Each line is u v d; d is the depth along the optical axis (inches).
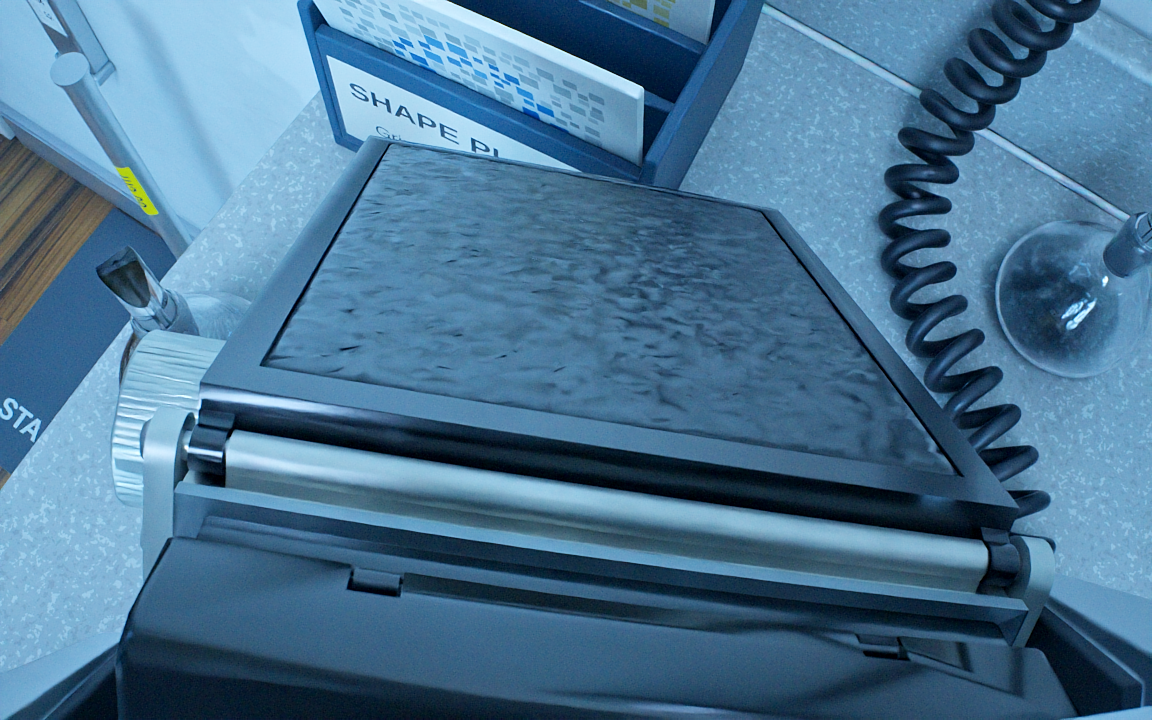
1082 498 11.67
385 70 10.58
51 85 40.88
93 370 11.69
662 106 10.43
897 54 13.10
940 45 12.52
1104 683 3.16
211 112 32.44
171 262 50.37
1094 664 3.24
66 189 51.66
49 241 50.63
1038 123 12.60
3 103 48.81
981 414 11.69
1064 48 11.36
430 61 10.19
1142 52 11.05
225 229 12.36
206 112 32.72
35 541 11.00
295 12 23.34
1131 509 11.65
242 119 31.37
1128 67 11.02
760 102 13.29
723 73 11.45
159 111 35.46
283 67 26.32
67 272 49.97
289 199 12.53
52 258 50.32
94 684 3.71
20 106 47.39
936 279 11.63
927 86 13.26
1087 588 3.78
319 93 13.06
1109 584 11.34
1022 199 13.00
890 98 13.42
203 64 29.31
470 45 9.16
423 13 8.92
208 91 30.98
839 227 12.72
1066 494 11.68
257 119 30.63
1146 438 11.96
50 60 37.92
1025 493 11.28
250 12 24.62
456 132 11.02
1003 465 10.90
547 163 10.68
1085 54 11.24
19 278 49.89
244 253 12.27
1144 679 3.03
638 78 11.58
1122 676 3.10
